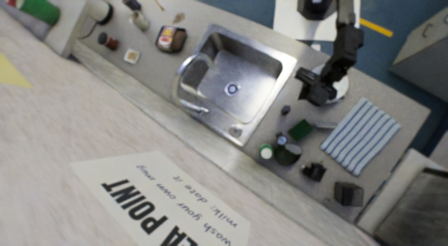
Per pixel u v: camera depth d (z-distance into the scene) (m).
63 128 0.185
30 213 0.091
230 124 0.775
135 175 0.189
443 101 1.168
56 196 0.111
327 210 0.613
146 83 0.925
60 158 0.144
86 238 0.099
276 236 0.245
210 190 0.270
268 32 0.735
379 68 1.321
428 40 0.931
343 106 0.641
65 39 0.455
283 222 0.309
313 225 0.358
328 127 0.639
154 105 0.583
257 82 0.913
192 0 0.856
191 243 0.146
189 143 0.410
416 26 1.228
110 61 1.022
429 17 1.196
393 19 1.284
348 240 0.396
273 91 0.723
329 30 0.713
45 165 0.127
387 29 1.300
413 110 0.564
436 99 1.185
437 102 1.182
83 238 0.098
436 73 1.017
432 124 1.192
